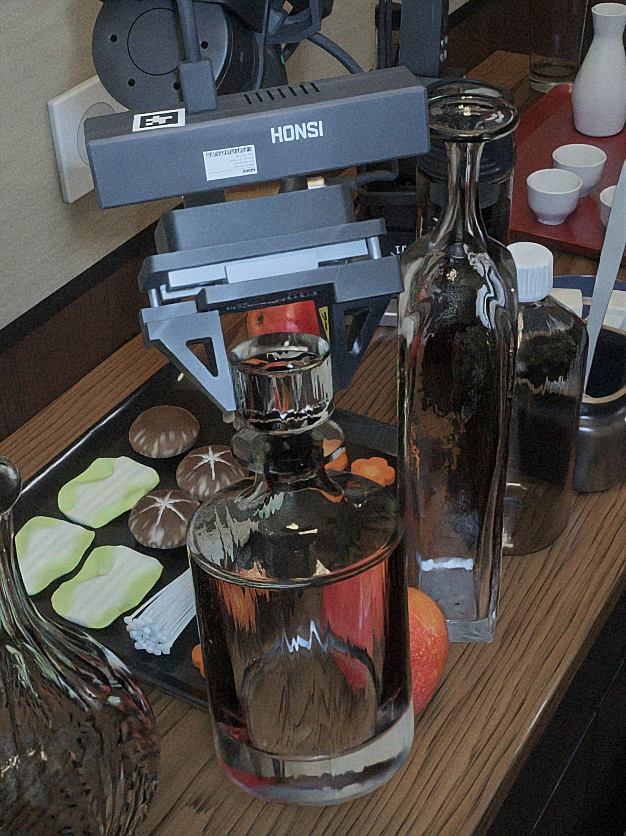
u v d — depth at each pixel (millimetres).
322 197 551
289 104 456
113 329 1099
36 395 1034
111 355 1103
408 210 1090
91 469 954
